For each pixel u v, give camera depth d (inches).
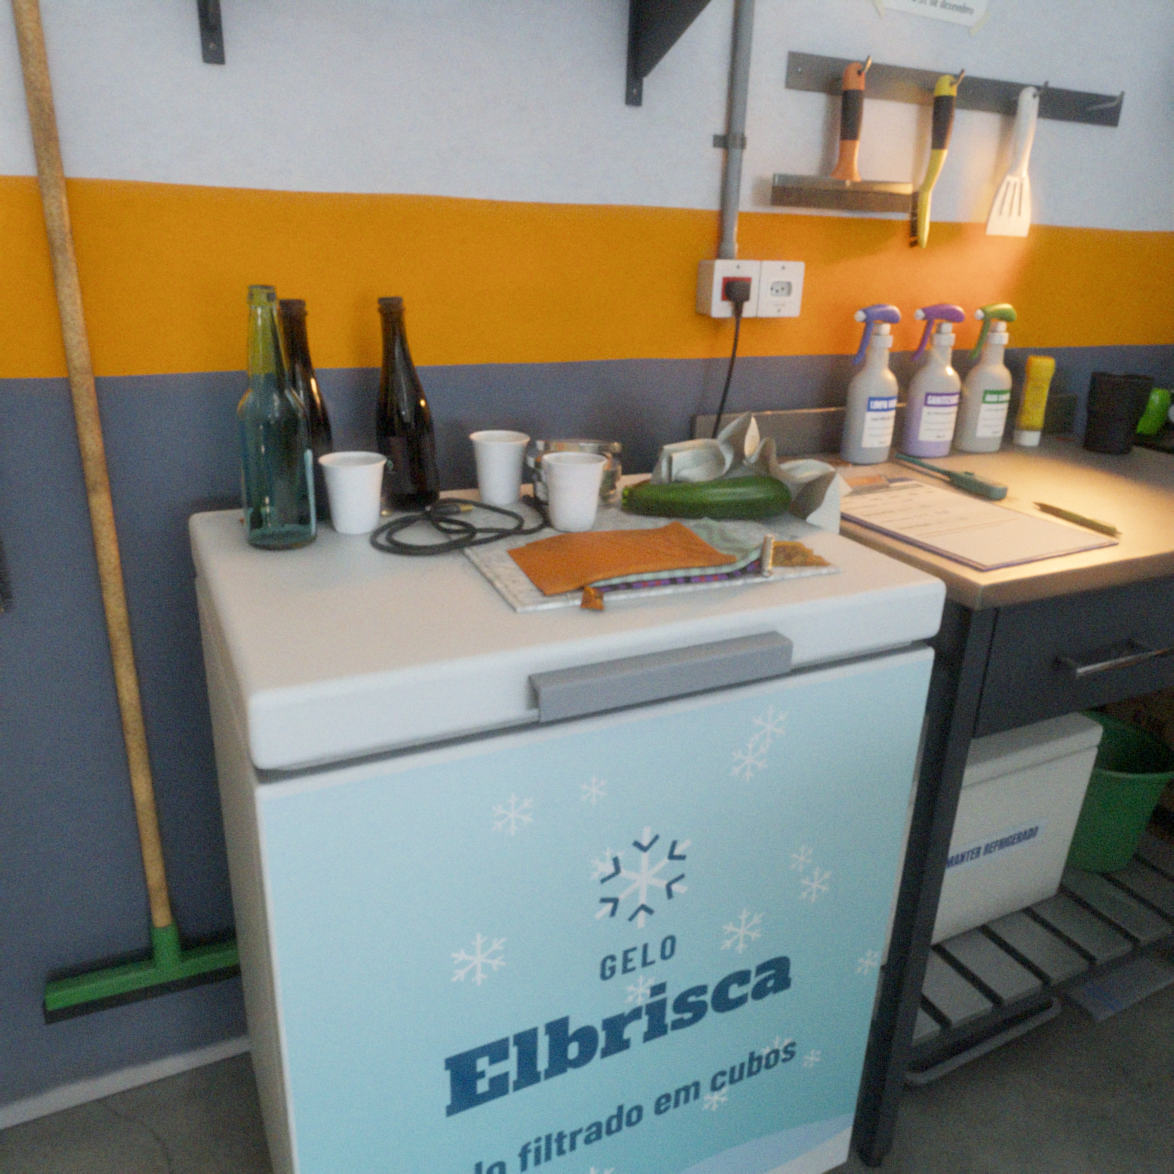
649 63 45.69
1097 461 60.03
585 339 50.80
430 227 45.40
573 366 51.01
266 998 33.62
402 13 41.91
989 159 58.81
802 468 46.47
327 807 28.12
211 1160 49.54
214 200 41.06
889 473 54.98
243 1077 54.38
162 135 39.46
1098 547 42.62
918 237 56.80
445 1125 34.50
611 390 52.48
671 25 43.63
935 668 43.42
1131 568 41.63
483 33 43.64
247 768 28.33
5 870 46.41
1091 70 60.08
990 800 51.84
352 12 41.05
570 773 31.75
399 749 29.13
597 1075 37.26
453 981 32.45
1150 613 44.78
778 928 39.24
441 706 28.56
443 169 44.80
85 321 40.40
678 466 43.92
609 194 48.78
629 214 49.61
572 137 46.99
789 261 54.83
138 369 41.88
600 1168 39.21
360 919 29.94
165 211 40.39
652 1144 40.21
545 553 36.81
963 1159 51.10
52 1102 51.56
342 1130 32.43
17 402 40.27
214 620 33.58
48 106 36.02
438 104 43.78
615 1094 38.10
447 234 45.85
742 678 32.21
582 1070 36.78
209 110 39.90
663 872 35.21
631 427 53.79
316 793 27.81
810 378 58.21
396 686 27.69
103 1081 52.51
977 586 37.79
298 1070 30.78
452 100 43.99
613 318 51.13
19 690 44.02
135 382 41.99
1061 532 44.26
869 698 37.11
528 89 45.32
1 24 36.05
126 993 49.19
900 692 37.80
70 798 46.67
